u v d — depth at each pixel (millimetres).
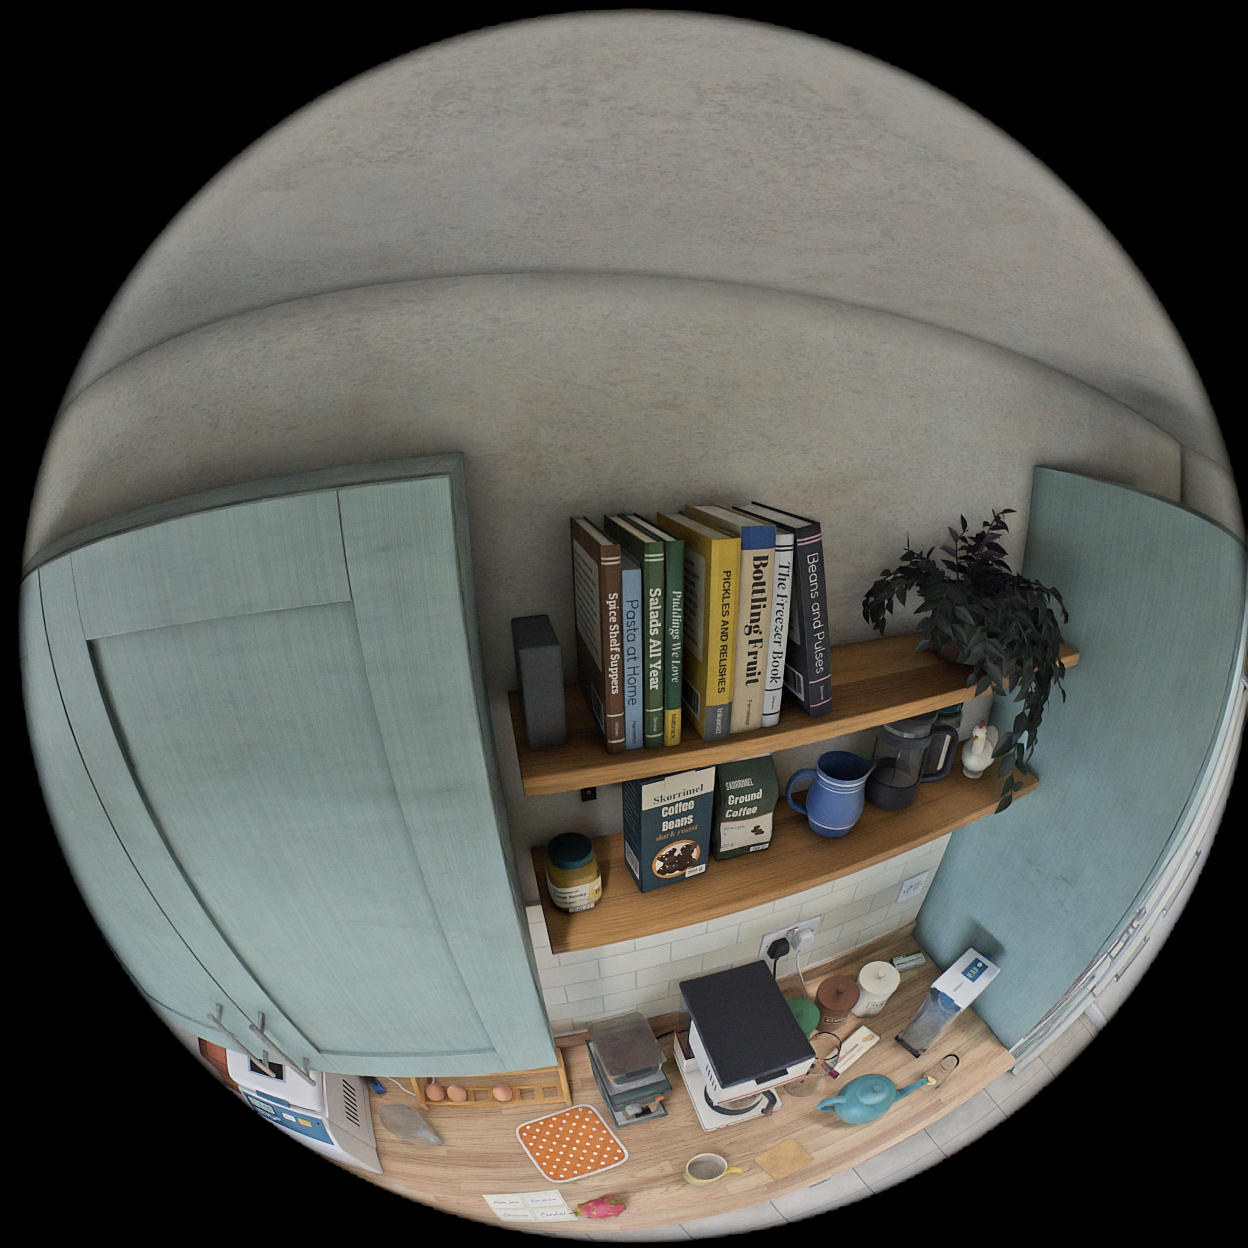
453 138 211
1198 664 517
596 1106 885
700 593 566
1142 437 970
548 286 556
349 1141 549
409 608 329
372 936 419
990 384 766
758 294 621
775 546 549
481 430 596
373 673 336
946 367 731
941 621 647
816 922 1096
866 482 760
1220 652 455
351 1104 689
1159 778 595
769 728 620
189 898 345
